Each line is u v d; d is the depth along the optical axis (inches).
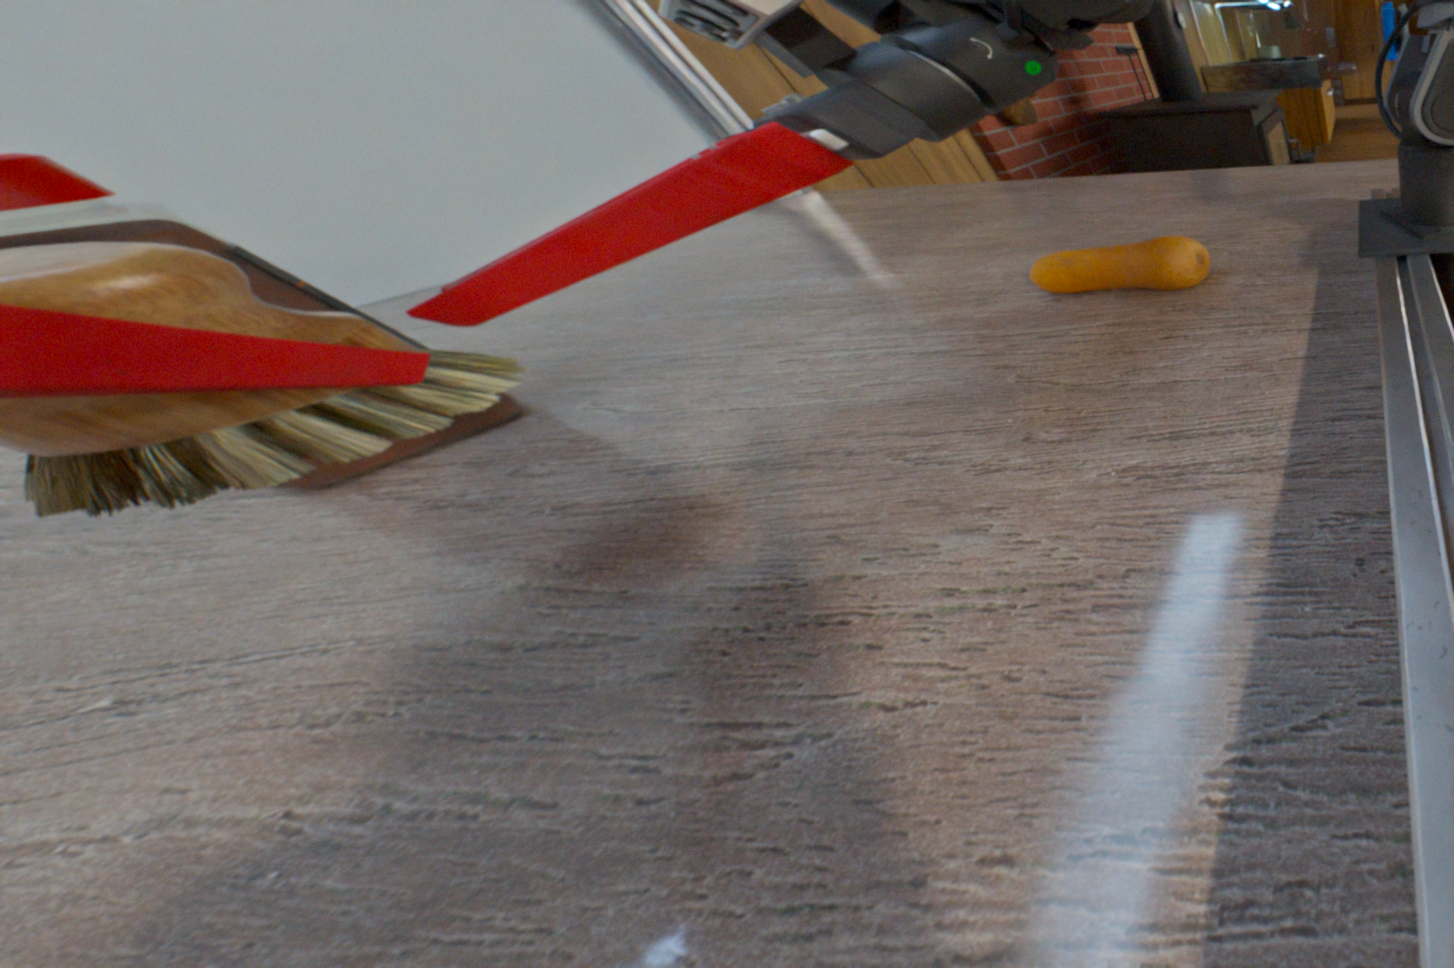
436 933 4.32
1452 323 12.83
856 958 4.09
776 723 5.60
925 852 4.63
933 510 8.19
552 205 21.57
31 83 13.35
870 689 5.87
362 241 17.46
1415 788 3.99
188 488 5.03
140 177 14.42
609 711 5.79
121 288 4.63
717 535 7.94
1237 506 7.98
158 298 4.77
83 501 4.81
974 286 16.40
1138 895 4.33
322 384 5.32
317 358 5.32
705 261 19.89
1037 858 4.56
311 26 17.00
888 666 6.08
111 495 4.87
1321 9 233.86
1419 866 3.62
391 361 5.82
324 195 16.91
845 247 20.66
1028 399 10.77
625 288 17.67
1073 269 14.36
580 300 16.88
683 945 4.20
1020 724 5.49
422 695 6.03
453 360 6.49
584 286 18.03
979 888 4.41
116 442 4.79
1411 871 4.38
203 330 4.72
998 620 6.52
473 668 6.29
